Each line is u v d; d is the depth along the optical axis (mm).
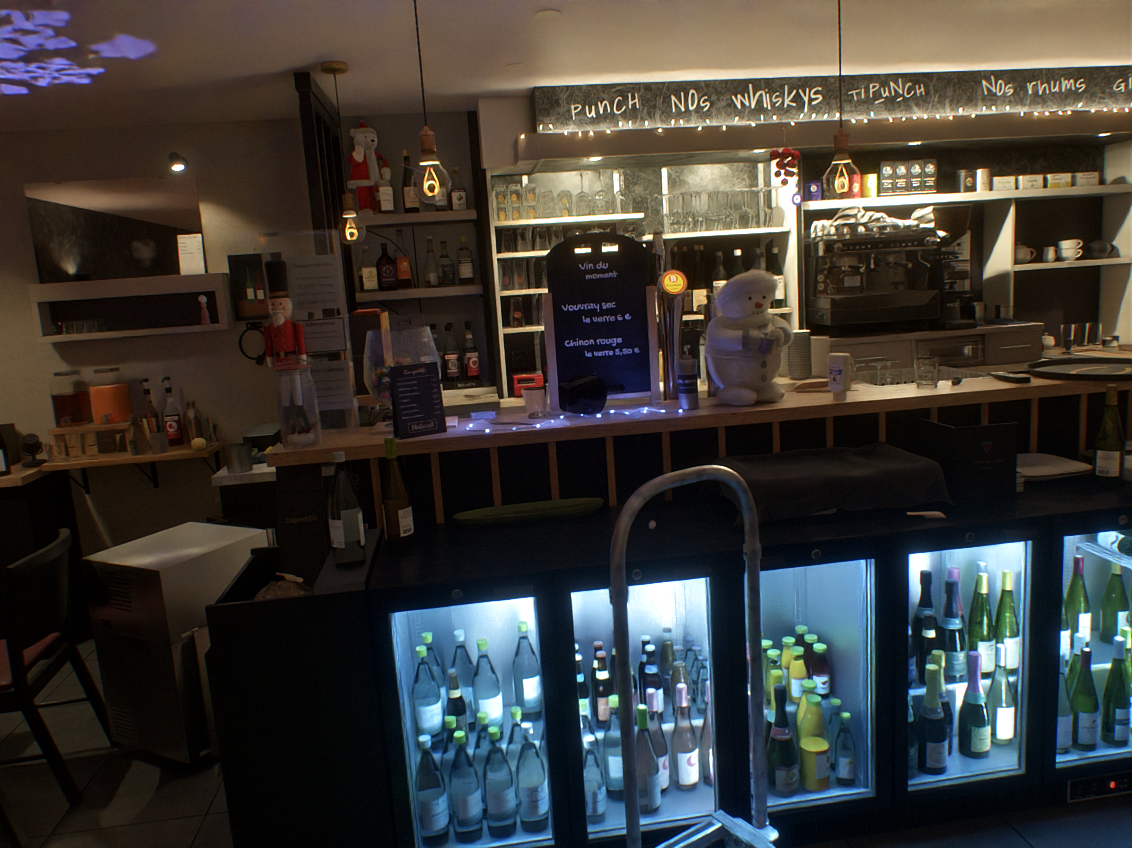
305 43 2924
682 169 4437
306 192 4209
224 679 2066
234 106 3797
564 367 2728
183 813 2673
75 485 4281
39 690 2764
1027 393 2652
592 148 3807
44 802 2780
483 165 4009
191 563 2843
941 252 4267
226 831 2567
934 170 4373
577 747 2156
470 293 4160
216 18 2601
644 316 2737
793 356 4195
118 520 4337
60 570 2827
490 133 3987
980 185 4439
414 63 3282
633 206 4433
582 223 4343
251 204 4183
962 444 2394
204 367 4275
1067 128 4093
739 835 1992
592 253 2683
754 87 3935
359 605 2082
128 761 3001
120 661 2926
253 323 4269
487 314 4183
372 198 4165
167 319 4204
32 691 2715
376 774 2158
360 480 3523
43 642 2954
